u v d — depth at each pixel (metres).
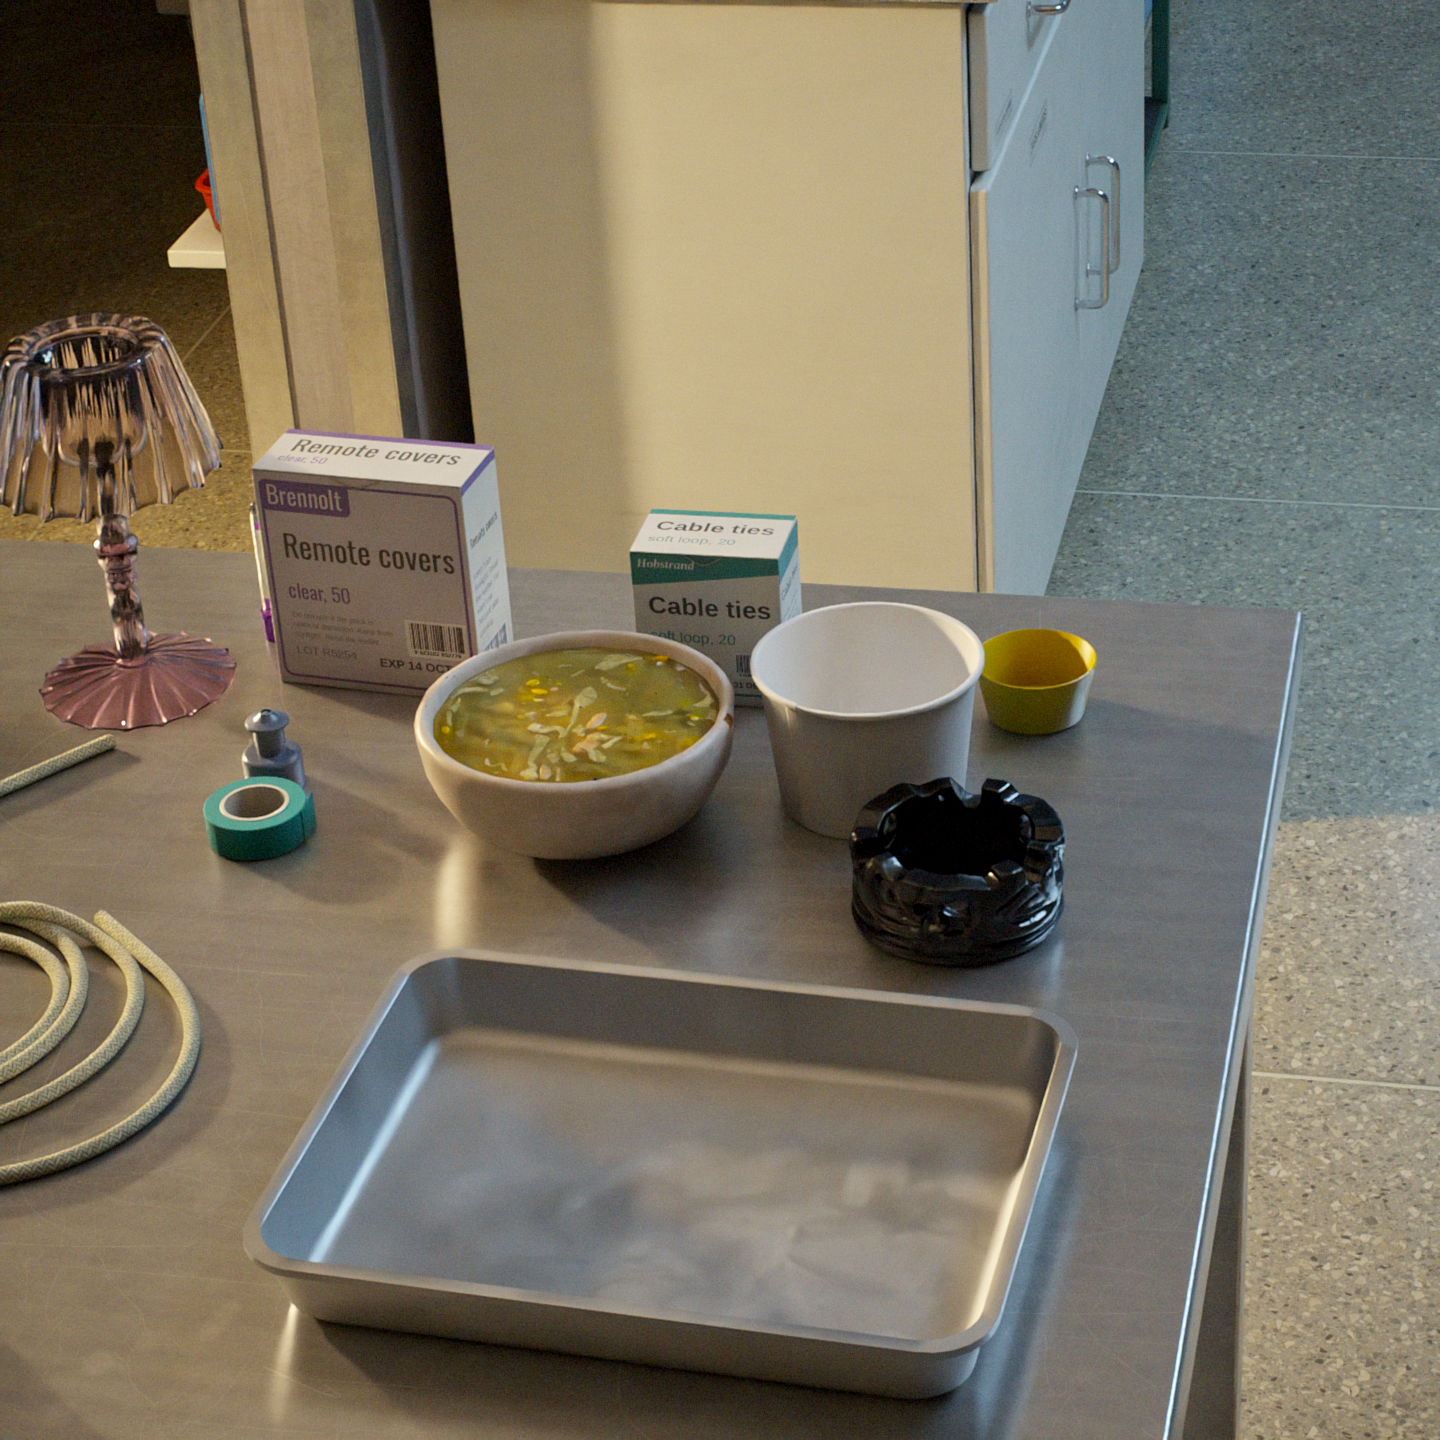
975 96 2.907
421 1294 1.312
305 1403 1.314
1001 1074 1.456
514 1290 1.305
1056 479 3.517
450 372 3.256
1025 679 1.765
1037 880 1.544
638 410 3.121
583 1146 1.443
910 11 2.864
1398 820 3.264
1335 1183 2.785
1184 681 1.764
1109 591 3.704
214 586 1.924
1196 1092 1.455
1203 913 1.575
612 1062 1.495
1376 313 4.314
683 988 1.483
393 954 1.585
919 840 1.610
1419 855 3.208
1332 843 3.235
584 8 2.930
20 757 1.767
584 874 1.636
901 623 1.694
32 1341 1.356
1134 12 3.963
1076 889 1.599
